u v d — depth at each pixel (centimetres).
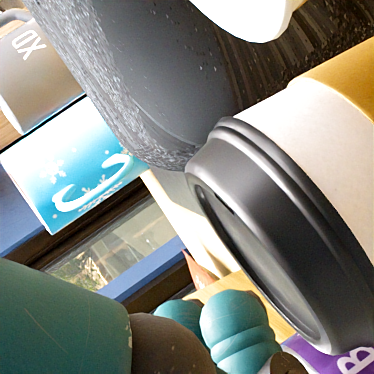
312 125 21.2
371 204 20.3
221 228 25.3
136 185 319.3
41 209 90.2
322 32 30.0
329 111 21.4
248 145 21.3
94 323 10.9
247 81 29.4
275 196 20.5
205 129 30.0
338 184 20.4
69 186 90.4
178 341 11.4
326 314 20.6
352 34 30.5
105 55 30.6
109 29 30.0
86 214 316.4
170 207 101.2
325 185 20.3
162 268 213.1
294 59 29.8
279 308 24.8
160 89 29.9
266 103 22.8
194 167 22.4
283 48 29.6
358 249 20.1
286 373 15.7
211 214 25.1
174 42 29.3
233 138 21.8
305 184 20.3
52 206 90.6
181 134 30.4
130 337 11.1
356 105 21.2
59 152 90.7
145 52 29.7
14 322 10.4
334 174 20.4
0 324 10.3
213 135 23.0
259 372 15.6
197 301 17.9
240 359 15.8
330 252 20.2
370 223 20.3
